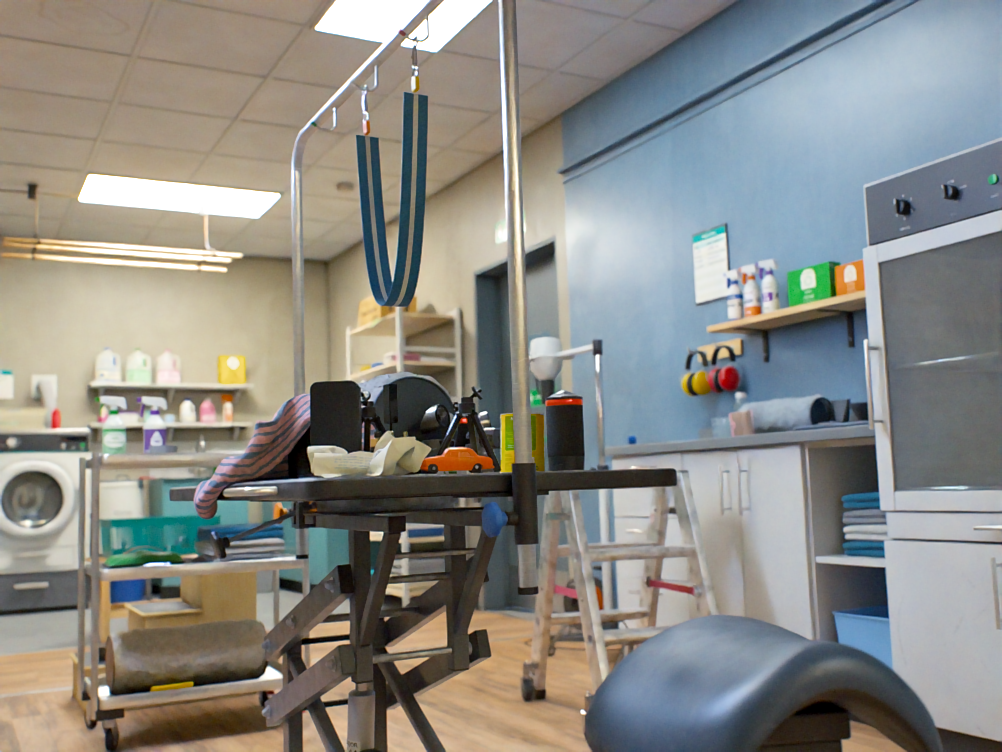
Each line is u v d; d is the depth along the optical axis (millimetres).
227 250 8380
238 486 1657
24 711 3679
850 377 3704
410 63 4811
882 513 3103
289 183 6618
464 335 6490
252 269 8554
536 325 6020
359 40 4546
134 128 5538
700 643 1122
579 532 3194
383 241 1914
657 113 4748
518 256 1467
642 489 4001
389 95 5179
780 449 3342
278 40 4519
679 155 4598
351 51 4658
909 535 2715
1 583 6781
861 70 3683
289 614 1952
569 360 5385
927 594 2663
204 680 3287
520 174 1484
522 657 4470
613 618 3618
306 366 8687
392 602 6802
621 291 4978
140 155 5978
